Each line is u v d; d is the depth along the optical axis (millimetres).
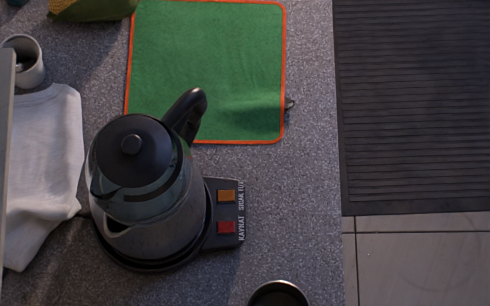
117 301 1526
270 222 1567
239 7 1684
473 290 2447
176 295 1530
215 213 1546
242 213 1547
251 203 1577
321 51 1661
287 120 1622
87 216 1550
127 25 1673
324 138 1612
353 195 2518
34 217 1545
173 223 1398
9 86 1098
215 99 1630
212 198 1554
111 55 1656
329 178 1591
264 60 1654
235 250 1553
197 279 1538
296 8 1686
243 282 1537
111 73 1645
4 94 1094
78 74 1644
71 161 1569
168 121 1304
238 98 1630
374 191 2519
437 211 2506
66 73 1645
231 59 1654
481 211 2511
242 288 1534
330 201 1579
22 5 1683
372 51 2644
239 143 1607
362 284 2449
